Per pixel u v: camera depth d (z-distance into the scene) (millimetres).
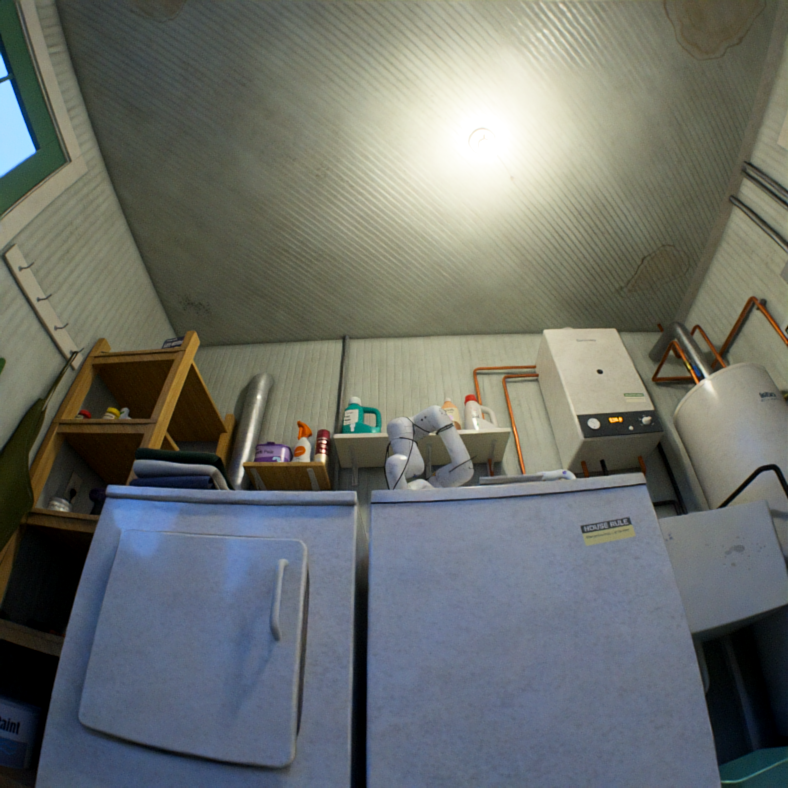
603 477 997
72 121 1388
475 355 2376
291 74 1468
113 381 1734
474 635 780
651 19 1236
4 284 1146
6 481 1071
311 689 725
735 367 1521
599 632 756
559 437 1914
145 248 2012
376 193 1866
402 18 1322
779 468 1144
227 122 1593
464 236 2028
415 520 960
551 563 869
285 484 1830
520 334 2477
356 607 889
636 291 2242
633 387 1821
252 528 966
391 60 1443
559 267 2146
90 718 627
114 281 1823
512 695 693
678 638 720
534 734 637
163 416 1416
